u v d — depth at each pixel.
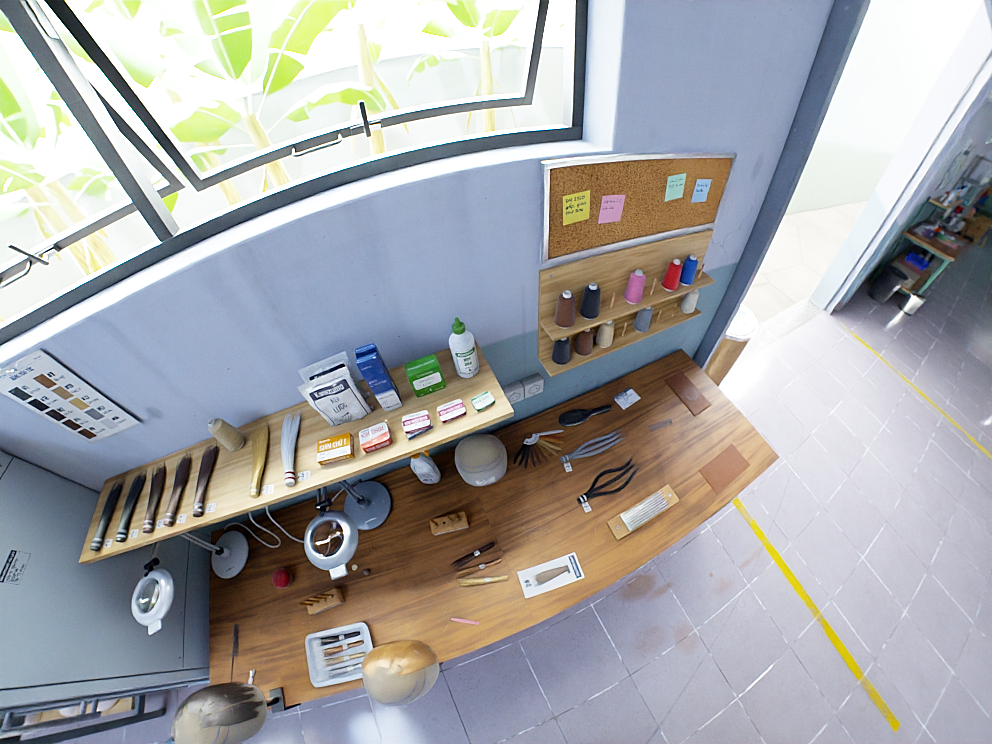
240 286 0.511
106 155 0.314
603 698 1.093
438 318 0.794
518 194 0.644
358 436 0.702
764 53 0.548
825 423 1.935
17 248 0.367
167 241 0.461
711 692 1.032
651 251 0.918
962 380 1.995
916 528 1.293
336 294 0.627
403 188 0.539
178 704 0.936
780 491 1.667
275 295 0.561
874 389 2.074
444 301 0.766
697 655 1.162
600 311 0.951
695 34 0.479
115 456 0.573
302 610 0.820
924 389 1.996
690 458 1.137
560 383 1.257
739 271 1.225
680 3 0.423
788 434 1.924
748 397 2.171
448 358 0.847
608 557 0.935
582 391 1.384
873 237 2.064
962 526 1.207
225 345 0.570
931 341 2.400
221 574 0.851
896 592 1.100
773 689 0.975
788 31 0.513
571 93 0.621
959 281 3.303
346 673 0.699
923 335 2.473
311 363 0.713
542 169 0.612
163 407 0.573
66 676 0.328
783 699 0.933
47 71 0.204
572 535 0.996
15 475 0.395
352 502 1.065
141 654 0.509
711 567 1.450
